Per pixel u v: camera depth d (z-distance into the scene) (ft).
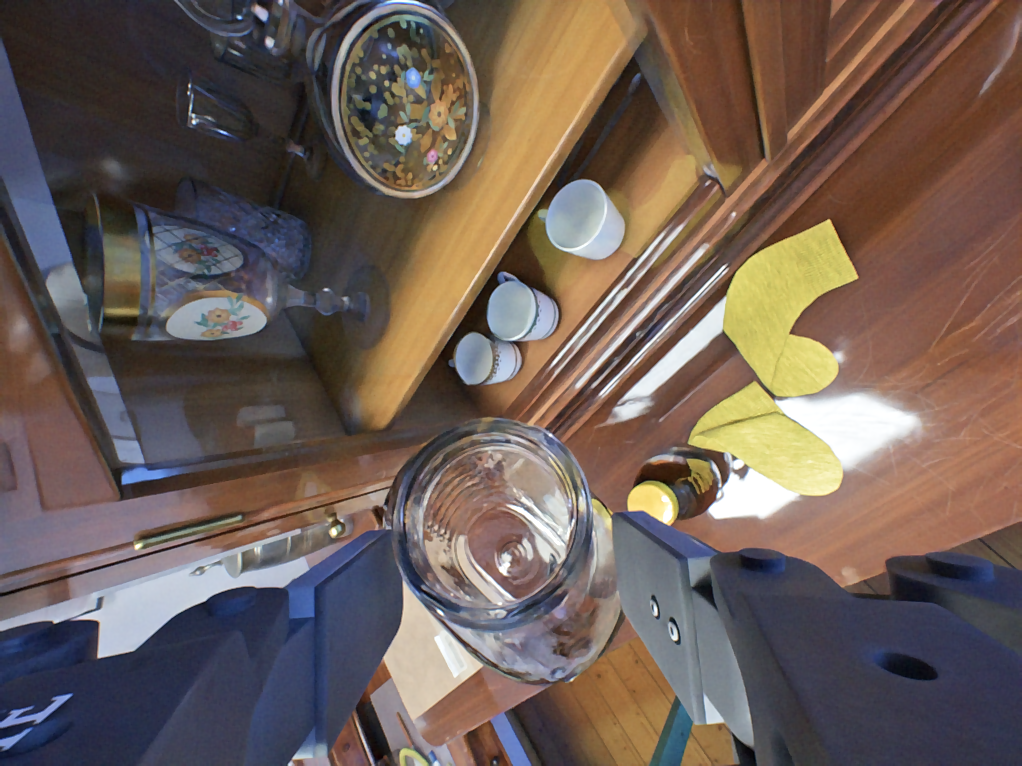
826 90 0.938
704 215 1.051
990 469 1.022
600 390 1.631
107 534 0.636
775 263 1.285
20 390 0.409
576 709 5.773
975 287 1.028
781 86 0.775
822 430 1.230
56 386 0.427
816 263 1.219
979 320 1.025
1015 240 0.985
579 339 1.234
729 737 4.526
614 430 1.656
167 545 0.814
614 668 5.384
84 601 0.816
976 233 1.024
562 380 1.363
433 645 2.412
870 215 1.148
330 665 0.176
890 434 1.136
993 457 1.019
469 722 2.258
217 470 0.716
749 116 0.825
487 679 2.157
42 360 0.401
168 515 0.688
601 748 5.542
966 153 1.030
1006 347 0.999
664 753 2.370
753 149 0.940
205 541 0.885
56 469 0.499
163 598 3.317
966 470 1.048
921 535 1.104
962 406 1.048
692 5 0.540
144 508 0.641
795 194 1.214
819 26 0.738
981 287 1.022
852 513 1.194
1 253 0.328
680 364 1.485
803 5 0.670
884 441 1.144
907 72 1.054
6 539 0.533
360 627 0.212
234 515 0.804
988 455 1.024
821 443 1.227
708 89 0.688
